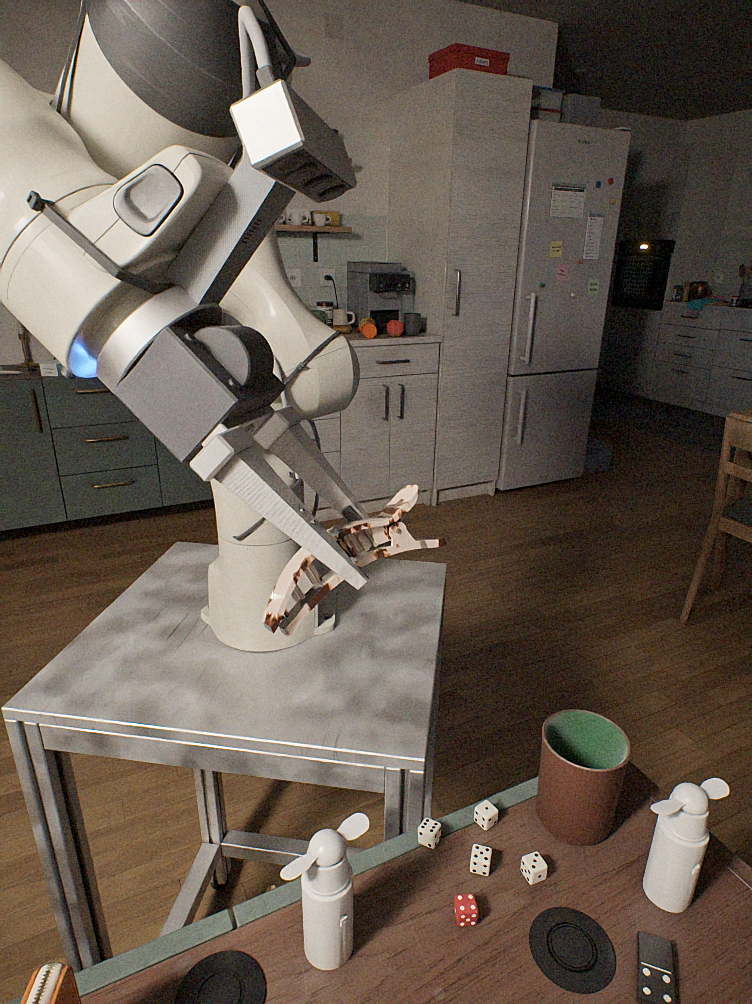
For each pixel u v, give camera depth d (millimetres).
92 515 2778
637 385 6059
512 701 1922
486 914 485
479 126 2764
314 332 714
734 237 5596
